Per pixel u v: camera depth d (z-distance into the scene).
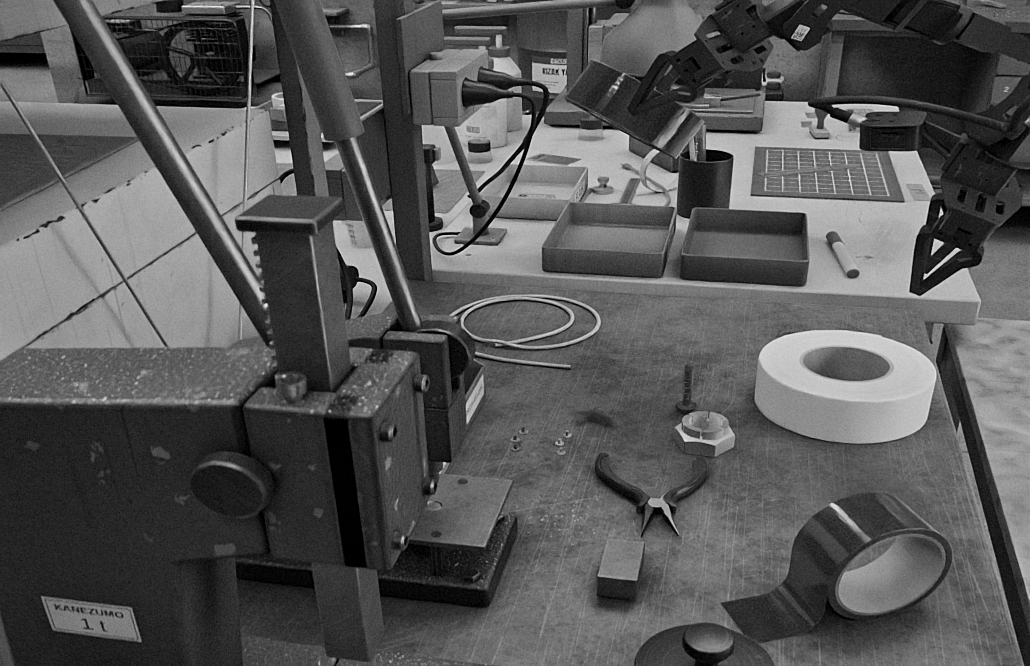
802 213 1.458
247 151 0.969
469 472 0.931
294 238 0.432
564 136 2.004
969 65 3.728
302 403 0.458
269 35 4.294
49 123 1.038
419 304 1.276
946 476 0.914
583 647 0.726
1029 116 0.805
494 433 0.993
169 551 0.517
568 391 1.067
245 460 0.466
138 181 0.863
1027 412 1.128
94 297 0.820
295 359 0.464
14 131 1.010
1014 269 3.412
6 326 0.724
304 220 0.422
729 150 1.895
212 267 0.998
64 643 0.572
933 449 0.955
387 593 0.774
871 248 1.429
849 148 1.895
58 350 0.536
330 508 0.478
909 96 3.937
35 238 0.745
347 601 0.539
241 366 0.495
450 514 0.775
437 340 0.684
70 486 0.506
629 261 1.334
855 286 1.307
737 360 1.125
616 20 2.022
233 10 4.003
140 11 4.347
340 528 0.484
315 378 0.468
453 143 1.415
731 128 1.995
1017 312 3.102
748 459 0.944
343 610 0.543
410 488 0.510
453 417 0.726
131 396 0.476
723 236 1.473
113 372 0.503
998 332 1.312
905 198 1.626
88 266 0.808
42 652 0.580
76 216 0.788
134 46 4.070
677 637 0.680
